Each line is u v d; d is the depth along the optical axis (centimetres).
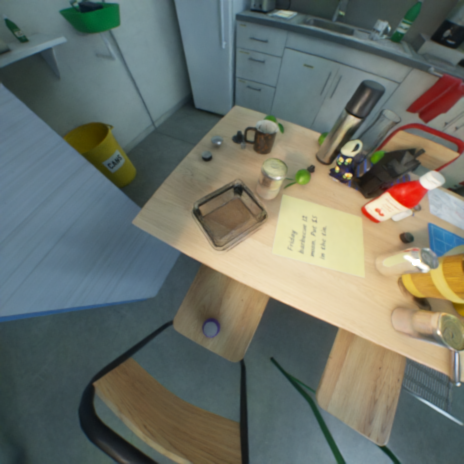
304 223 45.3
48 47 61.1
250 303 61.7
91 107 104.9
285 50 105.9
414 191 33.0
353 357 54.6
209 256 40.3
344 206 48.9
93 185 37.0
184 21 109.3
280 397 81.1
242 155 55.2
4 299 27.3
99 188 38.9
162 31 122.5
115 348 86.1
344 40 87.1
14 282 28.1
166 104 167.1
